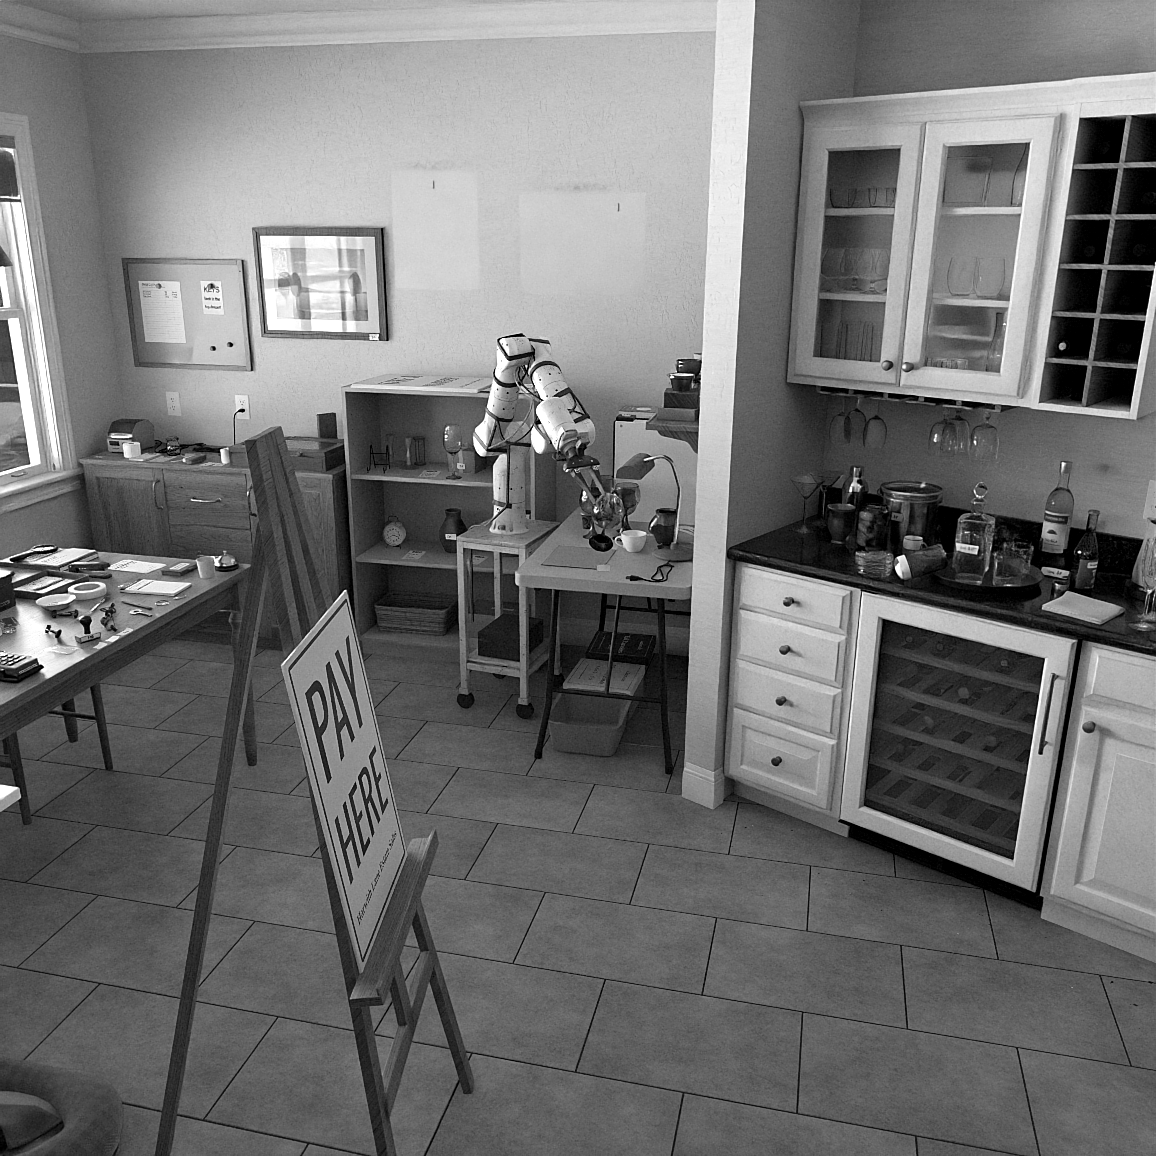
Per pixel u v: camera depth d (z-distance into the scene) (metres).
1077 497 3.166
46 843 3.351
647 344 4.505
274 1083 2.414
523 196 4.439
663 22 4.098
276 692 4.463
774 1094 2.393
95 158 4.835
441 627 4.833
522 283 4.551
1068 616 2.732
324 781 1.706
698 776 3.591
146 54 4.633
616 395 4.603
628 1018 2.622
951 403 3.088
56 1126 2.216
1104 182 2.897
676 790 3.700
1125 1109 2.360
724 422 3.205
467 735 4.094
